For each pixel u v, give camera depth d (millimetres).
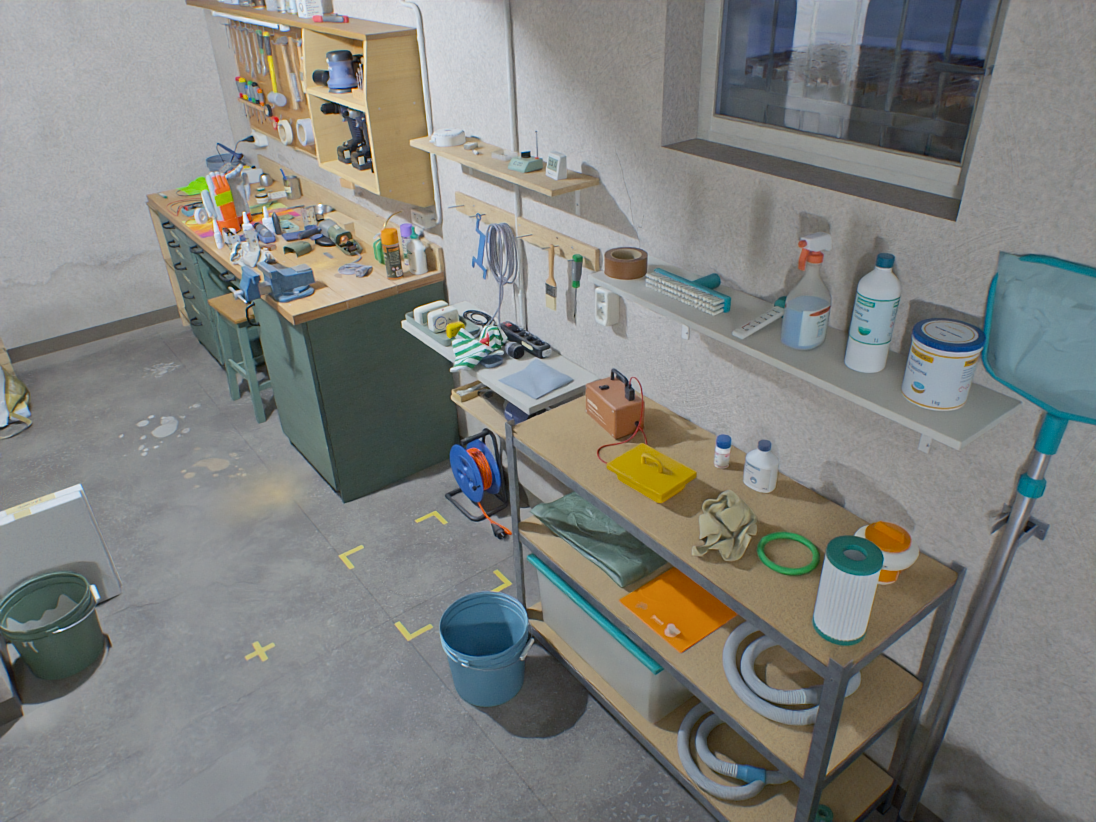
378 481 3529
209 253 3643
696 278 2114
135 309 4964
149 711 2588
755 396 2125
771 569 1811
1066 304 1383
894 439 1822
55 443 3943
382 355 3277
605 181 2308
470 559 3145
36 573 2819
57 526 2797
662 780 2328
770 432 2126
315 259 3433
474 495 3348
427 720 2525
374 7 3013
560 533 2454
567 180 2312
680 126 2102
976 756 1948
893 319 1610
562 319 2725
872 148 1746
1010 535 1615
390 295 3174
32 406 4254
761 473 2021
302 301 3063
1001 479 1648
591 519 2534
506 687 2530
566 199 2482
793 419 2045
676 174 2078
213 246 3609
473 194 2907
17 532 2724
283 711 2571
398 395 3406
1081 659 1644
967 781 1998
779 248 1896
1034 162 1397
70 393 4359
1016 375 1487
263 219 3706
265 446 3862
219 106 4787
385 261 3179
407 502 3461
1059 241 1408
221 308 3869
